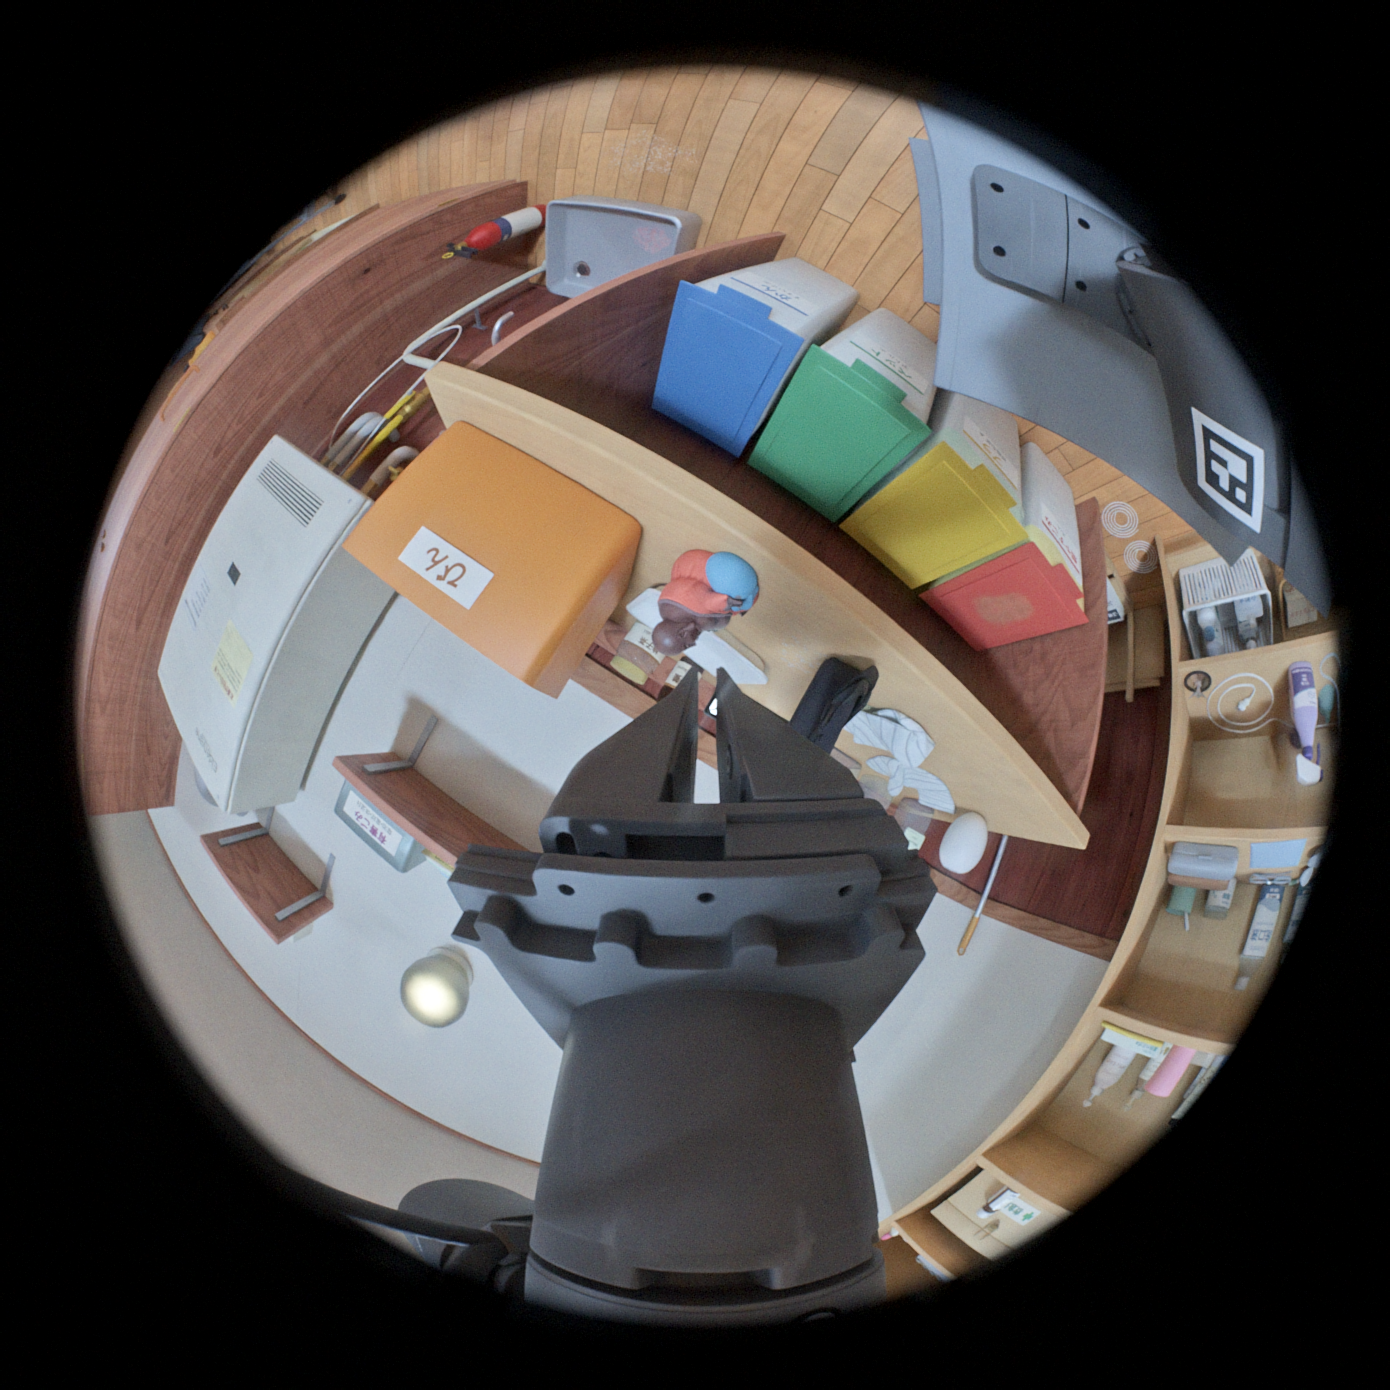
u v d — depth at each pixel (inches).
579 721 26.60
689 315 16.56
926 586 34.74
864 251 15.23
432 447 10.24
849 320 22.95
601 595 13.29
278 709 14.86
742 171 10.15
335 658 19.31
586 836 2.35
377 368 20.95
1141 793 21.36
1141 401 2.43
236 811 11.75
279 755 15.97
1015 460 20.09
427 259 13.49
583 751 26.48
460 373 8.84
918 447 21.39
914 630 33.73
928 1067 24.18
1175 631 15.37
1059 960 20.89
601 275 25.10
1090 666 18.77
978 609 26.89
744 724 3.59
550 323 11.17
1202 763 14.54
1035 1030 17.73
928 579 28.13
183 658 9.44
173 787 12.38
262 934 15.76
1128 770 24.05
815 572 10.95
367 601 20.18
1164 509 15.55
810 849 2.12
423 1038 19.84
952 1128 15.49
